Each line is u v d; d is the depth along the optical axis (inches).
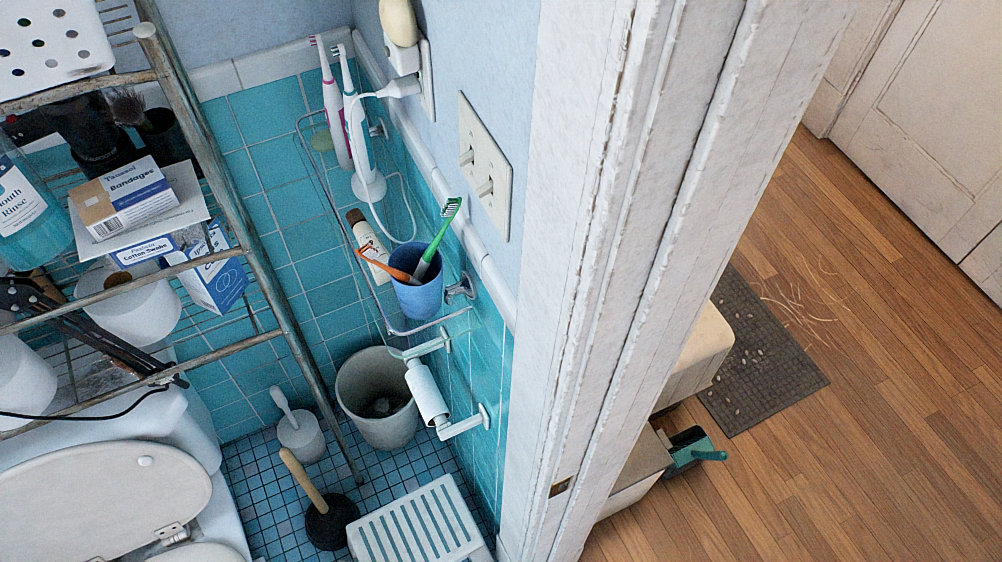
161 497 48.94
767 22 13.51
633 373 26.70
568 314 23.03
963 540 69.28
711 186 17.72
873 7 83.27
